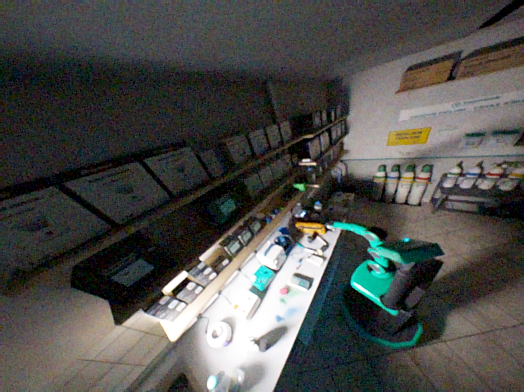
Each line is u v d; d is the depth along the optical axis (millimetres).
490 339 1162
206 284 851
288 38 610
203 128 901
